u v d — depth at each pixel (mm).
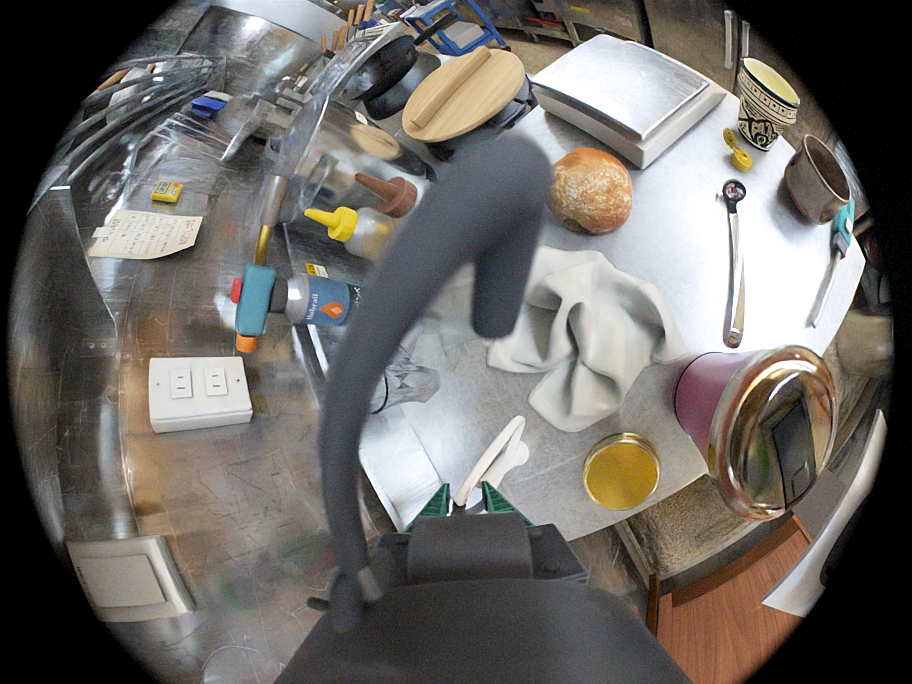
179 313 239
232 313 313
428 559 68
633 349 222
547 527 96
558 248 272
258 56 699
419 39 416
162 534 103
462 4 768
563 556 73
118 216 164
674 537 677
